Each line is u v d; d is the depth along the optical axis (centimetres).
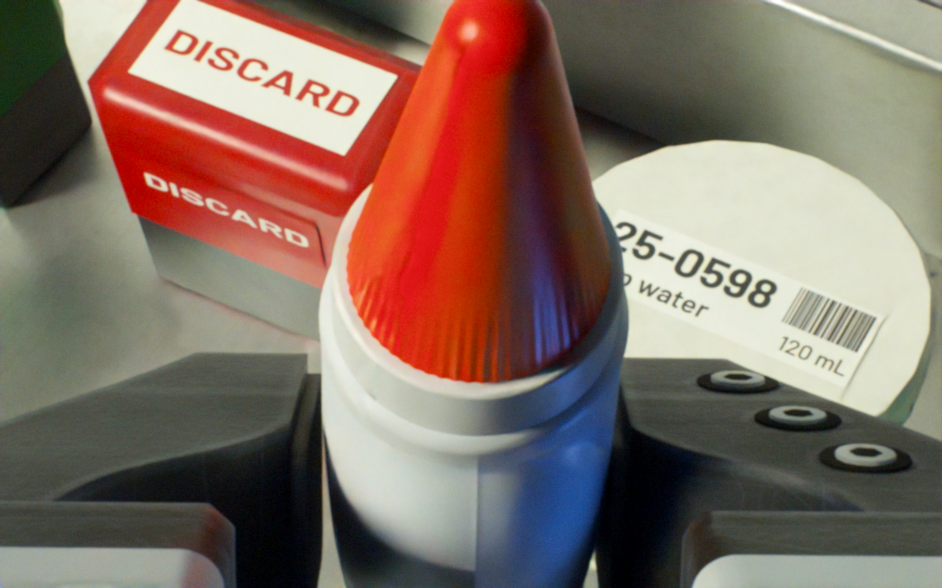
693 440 15.8
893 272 37.0
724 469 15.4
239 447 15.6
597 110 47.0
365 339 13.7
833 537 11.1
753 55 42.5
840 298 36.8
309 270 41.5
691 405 16.7
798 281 36.9
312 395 17.4
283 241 40.8
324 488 43.6
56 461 15.1
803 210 37.6
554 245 12.4
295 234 40.4
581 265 12.9
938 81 40.4
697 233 37.5
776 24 41.4
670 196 37.9
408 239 12.4
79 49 48.8
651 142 47.1
